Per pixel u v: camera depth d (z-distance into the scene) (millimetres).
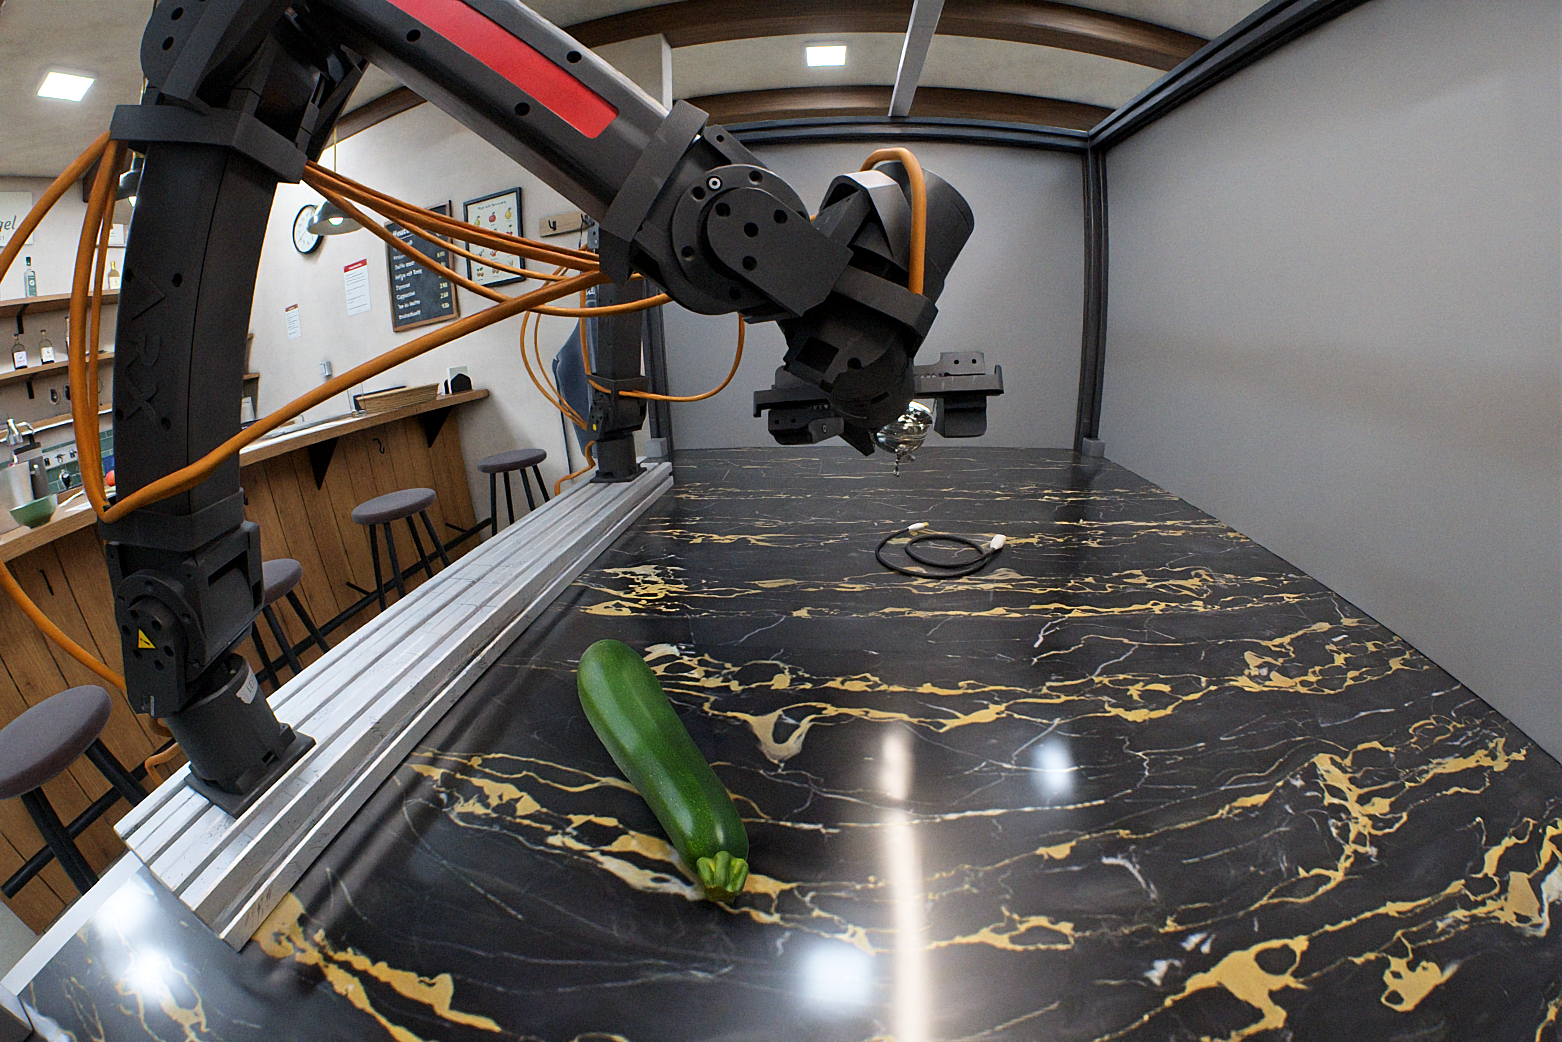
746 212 176
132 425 115
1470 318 190
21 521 414
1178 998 119
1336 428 376
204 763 156
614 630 431
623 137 161
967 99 2452
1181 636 361
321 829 192
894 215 203
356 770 233
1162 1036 107
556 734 306
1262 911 139
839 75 2371
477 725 308
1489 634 184
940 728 303
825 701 337
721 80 2396
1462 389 211
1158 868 180
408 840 211
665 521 695
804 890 203
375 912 165
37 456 548
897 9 1544
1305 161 335
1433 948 76
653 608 468
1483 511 198
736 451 1102
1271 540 491
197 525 144
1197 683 303
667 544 616
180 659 140
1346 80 236
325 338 2273
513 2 126
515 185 1951
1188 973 127
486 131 161
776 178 182
